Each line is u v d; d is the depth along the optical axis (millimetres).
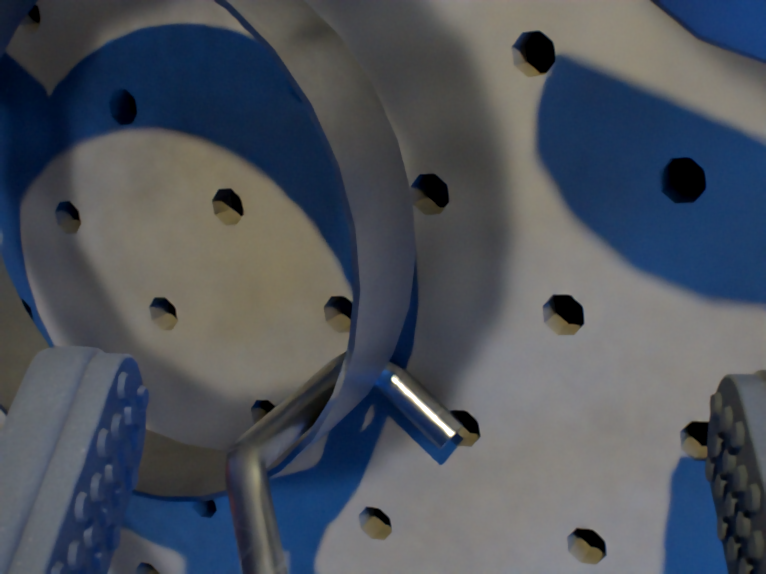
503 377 151
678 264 134
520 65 139
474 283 149
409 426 162
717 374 136
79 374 110
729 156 127
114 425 110
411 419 154
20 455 101
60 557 95
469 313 151
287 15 130
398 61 145
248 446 127
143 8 163
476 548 162
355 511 172
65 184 182
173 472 161
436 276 152
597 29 131
